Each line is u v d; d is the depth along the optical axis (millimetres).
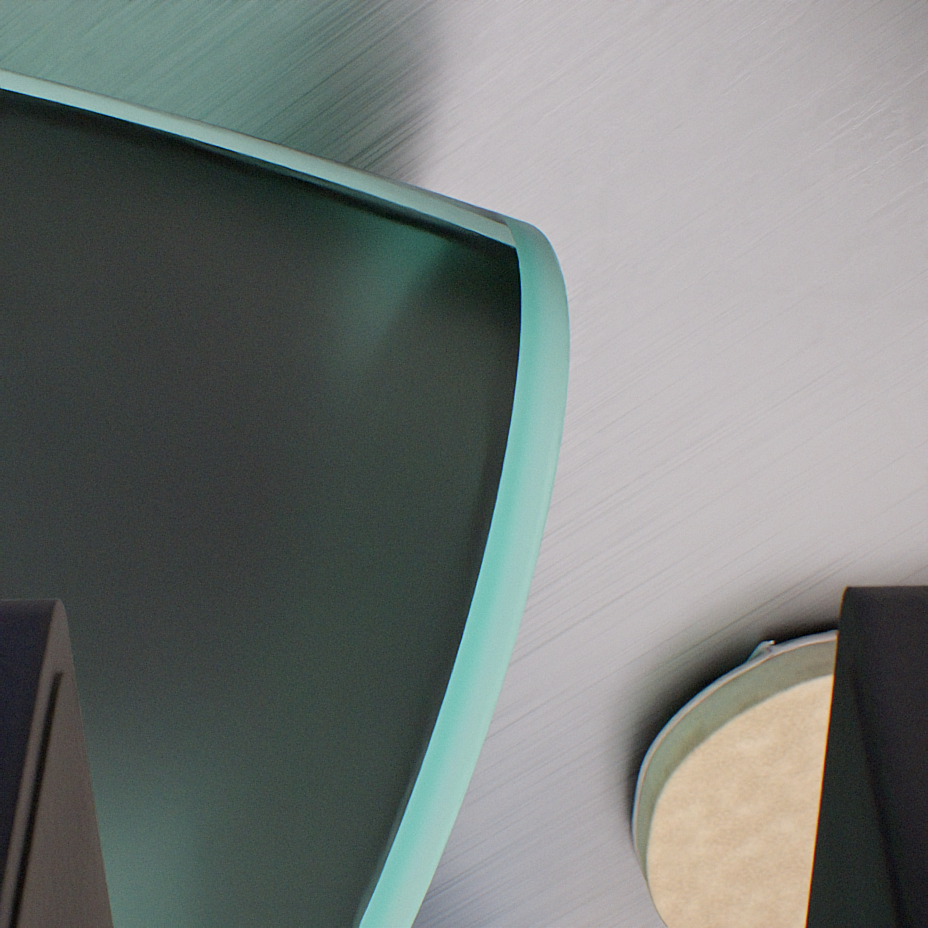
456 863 335
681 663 313
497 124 254
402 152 255
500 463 223
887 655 67
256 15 242
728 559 302
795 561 303
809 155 261
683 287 272
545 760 323
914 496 298
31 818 67
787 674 306
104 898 79
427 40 246
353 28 244
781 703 306
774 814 321
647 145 258
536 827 332
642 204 263
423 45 246
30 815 67
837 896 72
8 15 238
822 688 305
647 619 307
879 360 282
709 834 322
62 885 71
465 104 252
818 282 273
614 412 283
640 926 350
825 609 310
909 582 308
